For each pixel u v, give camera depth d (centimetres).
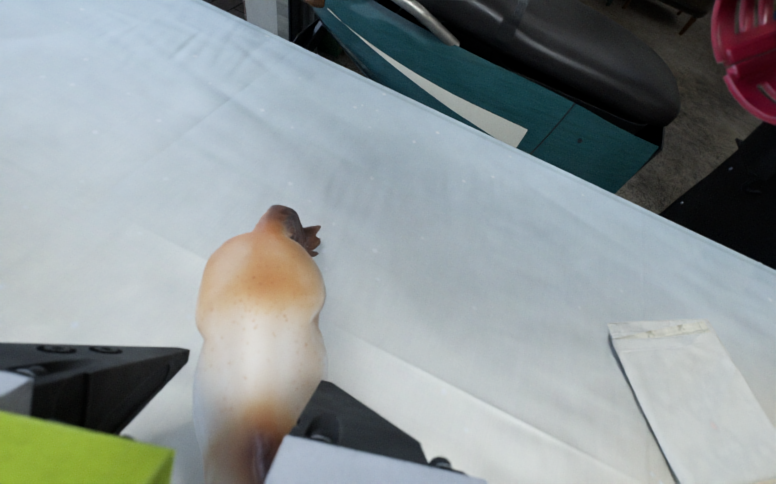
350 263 29.2
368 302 27.7
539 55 64.8
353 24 71.8
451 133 41.3
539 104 69.4
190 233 27.5
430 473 7.1
